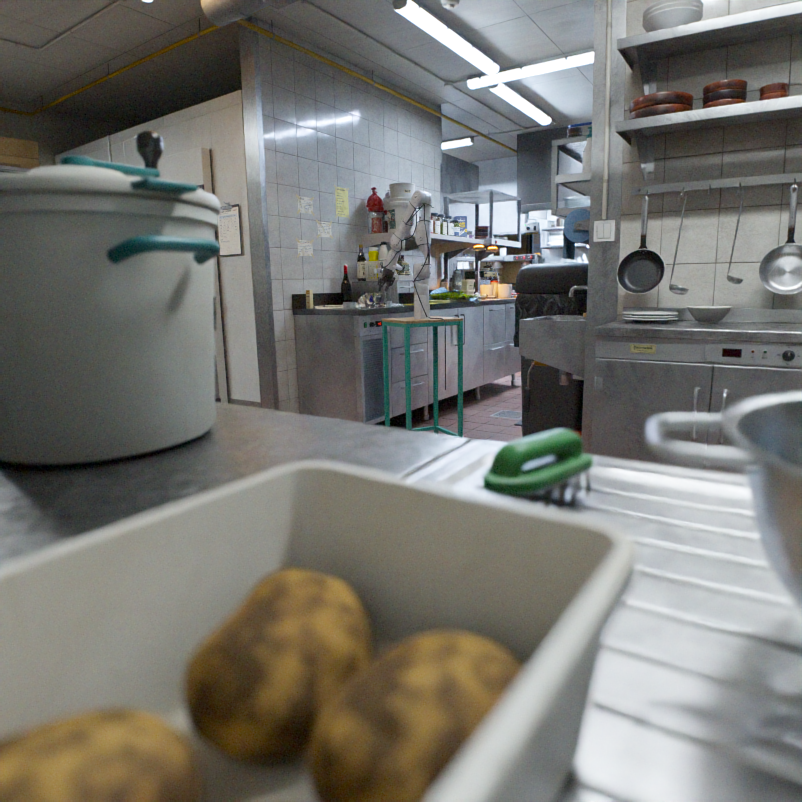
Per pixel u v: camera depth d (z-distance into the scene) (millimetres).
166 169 3813
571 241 2674
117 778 153
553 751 167
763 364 1681
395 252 3486
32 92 4295
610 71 2147
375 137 4361
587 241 2542
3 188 486
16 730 187
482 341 4986
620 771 207
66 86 4221
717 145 2005
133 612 223
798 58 1818
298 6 3167
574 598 221
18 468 577
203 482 526
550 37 3647
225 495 259
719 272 2079
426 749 162
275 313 3662
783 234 1942
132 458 607
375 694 176
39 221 506
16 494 500
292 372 3844
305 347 3781
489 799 103
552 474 438
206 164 3628
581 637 146
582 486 507
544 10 3272
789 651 271
